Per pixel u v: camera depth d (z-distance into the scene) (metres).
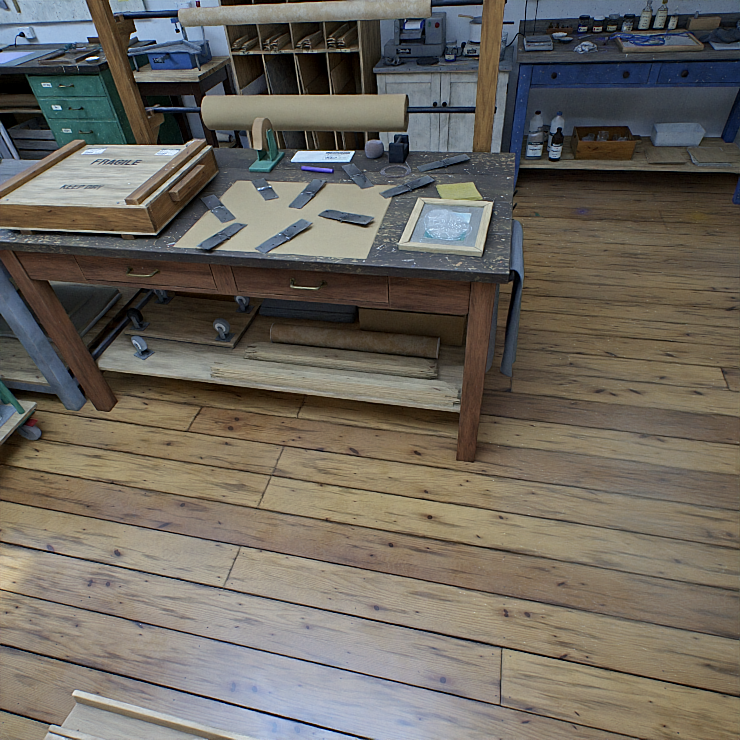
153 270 1.686
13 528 1.911
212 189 1.896
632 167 3.354
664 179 3.687
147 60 4.047
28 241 1.684
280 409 2.268
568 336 2.501
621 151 3.418
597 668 1.450
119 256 1.627
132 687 1.491
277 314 2.383
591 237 3.165
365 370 2.063
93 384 2.205
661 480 1.880
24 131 4.209
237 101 2.205
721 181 3.606
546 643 1.506
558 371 2.329
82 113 3.833
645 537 1.724
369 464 2.019
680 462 1.931
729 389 2.183
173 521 1.888
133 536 1.854
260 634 1.576
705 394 2.170
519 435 2.075
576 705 1.389
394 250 1.489
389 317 2.147
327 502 1.904
